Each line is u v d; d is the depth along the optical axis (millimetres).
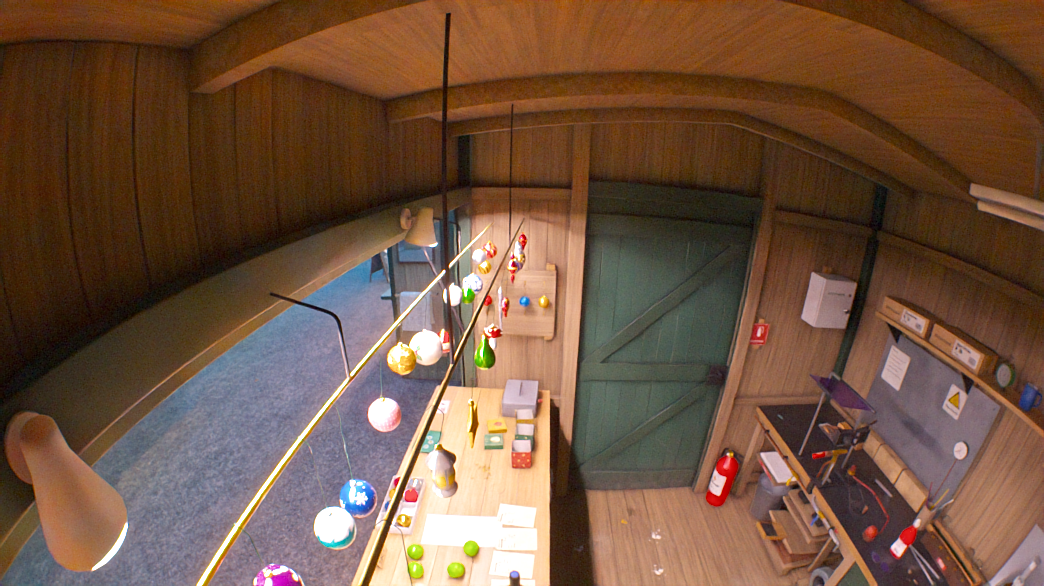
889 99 719
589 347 2323
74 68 121
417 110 931
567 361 2282
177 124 301
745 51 643
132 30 165
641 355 2346
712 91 909
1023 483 828
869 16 270
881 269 1970
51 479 101
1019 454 889
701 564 2154
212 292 360
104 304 239
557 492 2704
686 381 2421
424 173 1346
